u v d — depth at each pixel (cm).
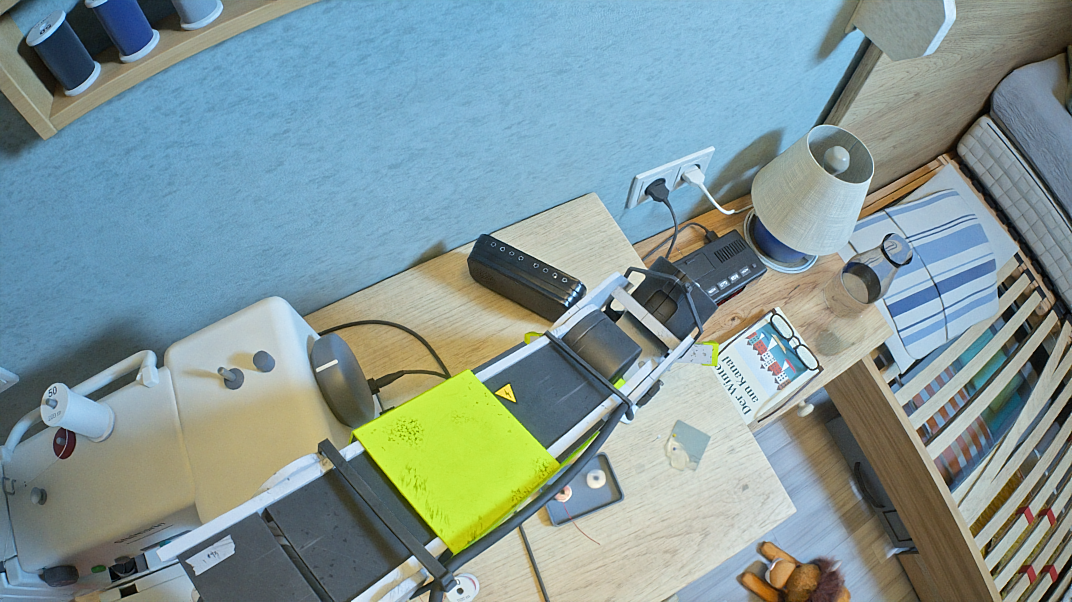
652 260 95.5
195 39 26.0
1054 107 101.3
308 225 52.5
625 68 54.8
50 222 33.6
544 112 55.4
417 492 21.1
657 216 92.5
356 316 65.2
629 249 69.7
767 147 89.2
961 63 87.7
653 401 61.1
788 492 126.6
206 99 34.3
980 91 111.8
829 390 119.5
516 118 54.2
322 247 56.6
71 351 46.7
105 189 34.9
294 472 19.2
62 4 21.8
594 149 65.8
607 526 55.1
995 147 124.5
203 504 28.7
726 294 86.7
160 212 40.3
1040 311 122.9
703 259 89.3
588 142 63.9
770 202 83.9
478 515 21.5
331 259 59.2
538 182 66.4
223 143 38.5
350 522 19.2
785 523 123.2
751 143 84.8
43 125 23.5
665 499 56.3
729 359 84.6
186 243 45.1
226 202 43.9
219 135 37.7
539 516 55.5
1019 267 127.0
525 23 43.5
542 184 67.3
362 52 38.4
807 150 75.0
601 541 54.4
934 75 86.4
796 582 104.1
